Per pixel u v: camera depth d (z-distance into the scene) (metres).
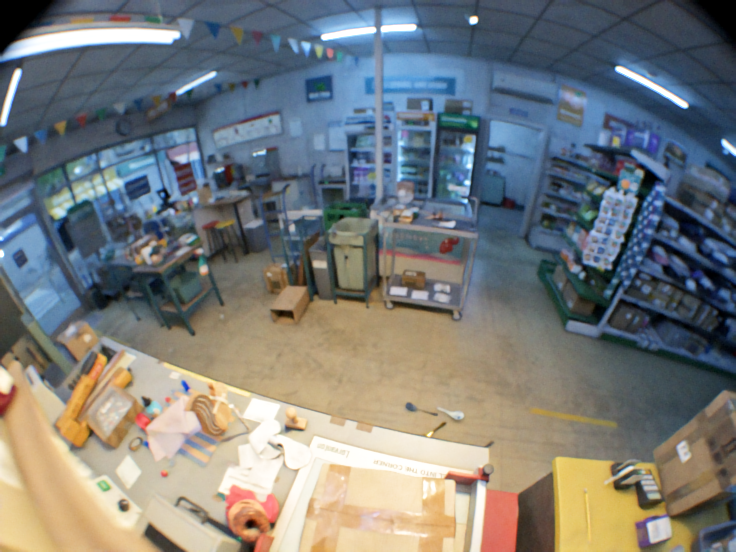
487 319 2.414
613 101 1.899
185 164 4.026
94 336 1.066
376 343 2.189
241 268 3.333
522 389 1.810
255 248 3.634
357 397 1.806
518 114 2.735
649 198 1.158
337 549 0.362
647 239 1.316
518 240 4.077
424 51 2.349
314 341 2.218
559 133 2.697
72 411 0.544
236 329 2.363
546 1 0.624
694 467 0.415
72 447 0.558
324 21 1.430
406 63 2.603
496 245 3.814
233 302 2.711
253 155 3.896
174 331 2.382
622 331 2.045
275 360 2.065
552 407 1.676
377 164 2.499
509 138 4.899
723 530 0.286
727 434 0.315
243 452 0.639
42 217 1.622
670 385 1.693
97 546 0.085
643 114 1.762
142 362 0.886
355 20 1.462
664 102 1.164
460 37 1.728
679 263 1.360
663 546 0.395
